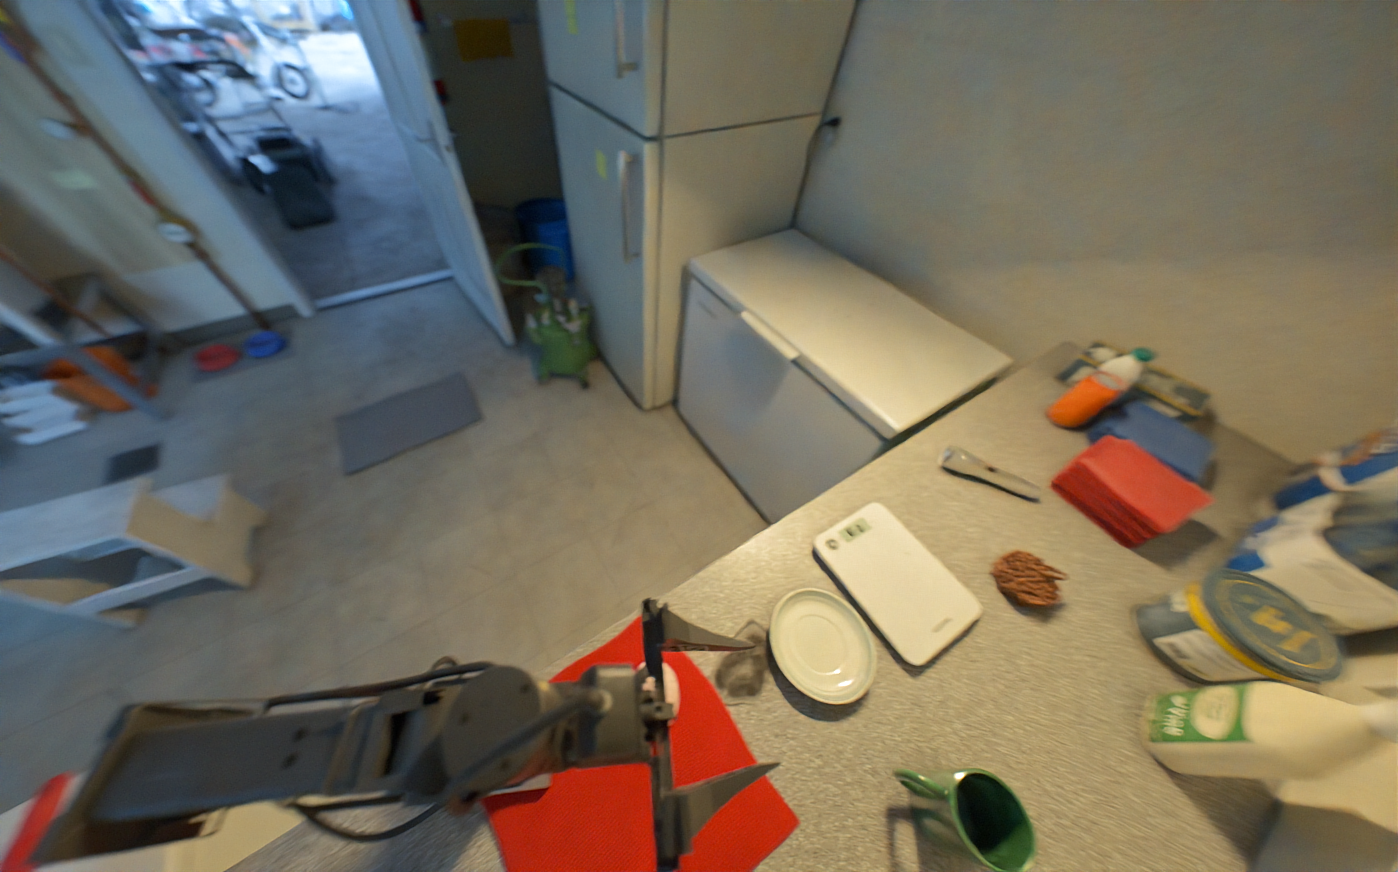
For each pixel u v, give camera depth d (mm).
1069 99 931
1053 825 482
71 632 1361
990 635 614
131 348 2154
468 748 236
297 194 3267
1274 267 789
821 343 1142
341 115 4973
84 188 1722
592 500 1750
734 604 628
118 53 1562
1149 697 570
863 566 656
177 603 1430
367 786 269
